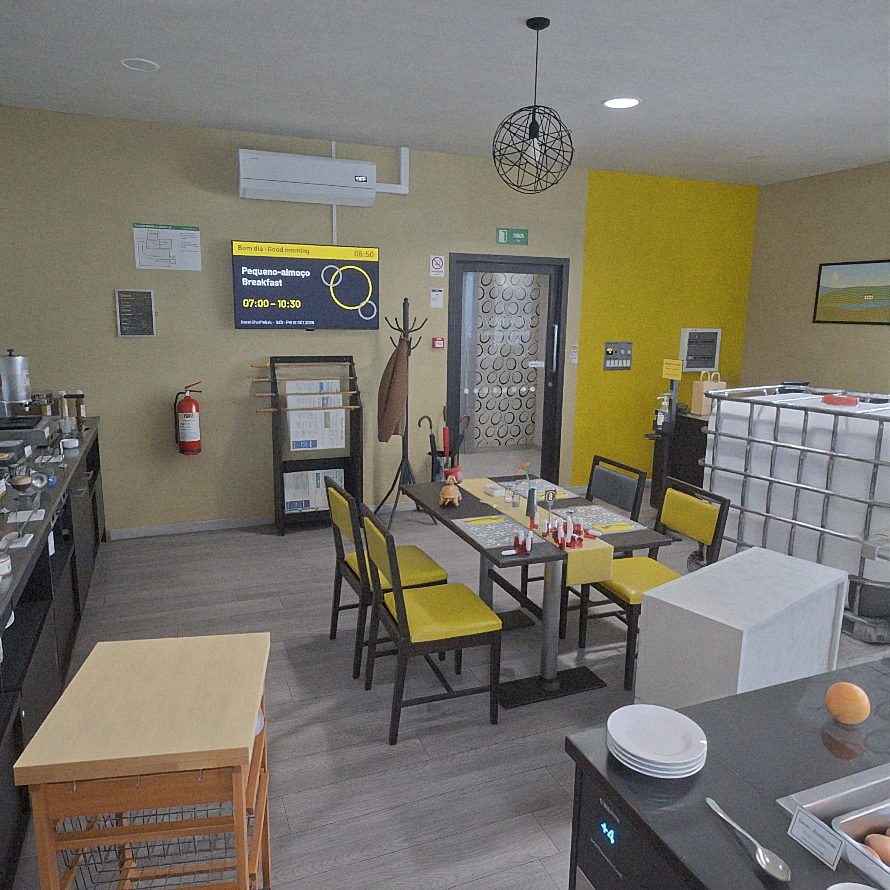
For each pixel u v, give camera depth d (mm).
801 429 3837
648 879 1130
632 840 1164
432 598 2951
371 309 5300
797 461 3851
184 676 1553
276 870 2099
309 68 3498
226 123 4601
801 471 3821
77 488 3575
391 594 2992
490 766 2588
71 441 3710
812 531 3817
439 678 2881
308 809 2353
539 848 2202
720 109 4088
